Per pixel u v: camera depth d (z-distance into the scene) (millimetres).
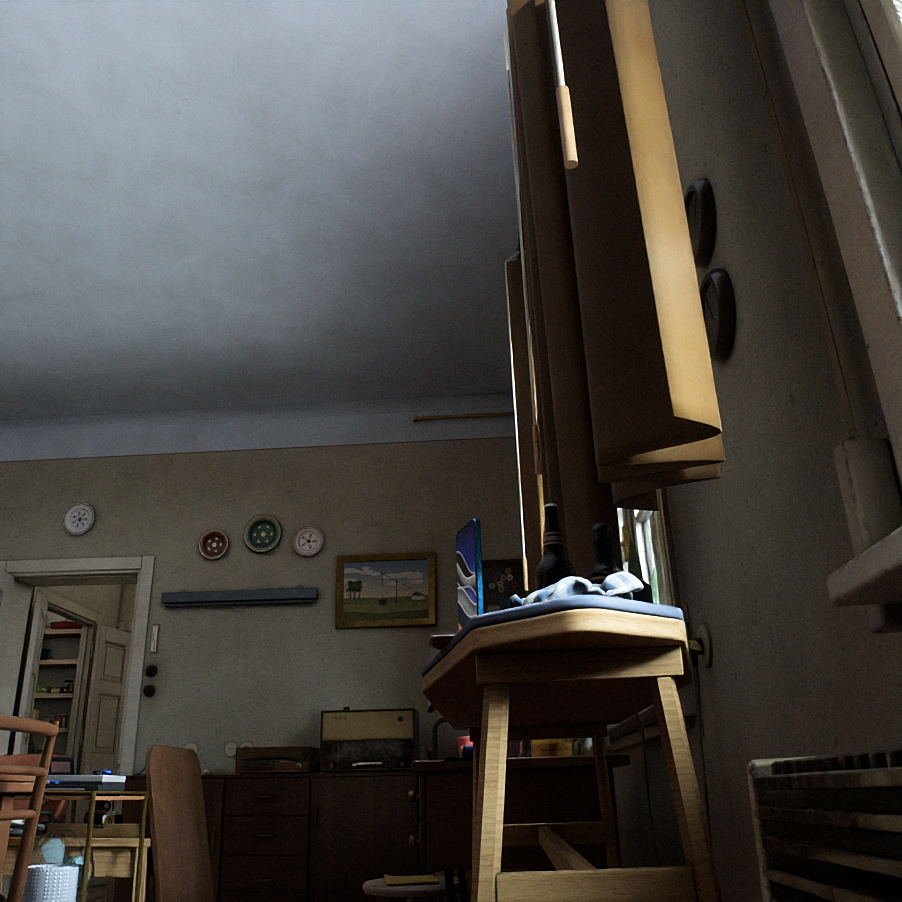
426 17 2792
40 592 5600
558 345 1771
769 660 1194
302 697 4870
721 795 1484
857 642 893
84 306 4391
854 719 905
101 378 5155
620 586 766
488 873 686
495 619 732
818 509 991
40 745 6878
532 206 1946
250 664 4966
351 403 5571
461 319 4632
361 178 3541
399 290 4348
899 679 797
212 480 5460
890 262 766
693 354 812
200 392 5375
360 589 5101
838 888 385
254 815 4186
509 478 5332
